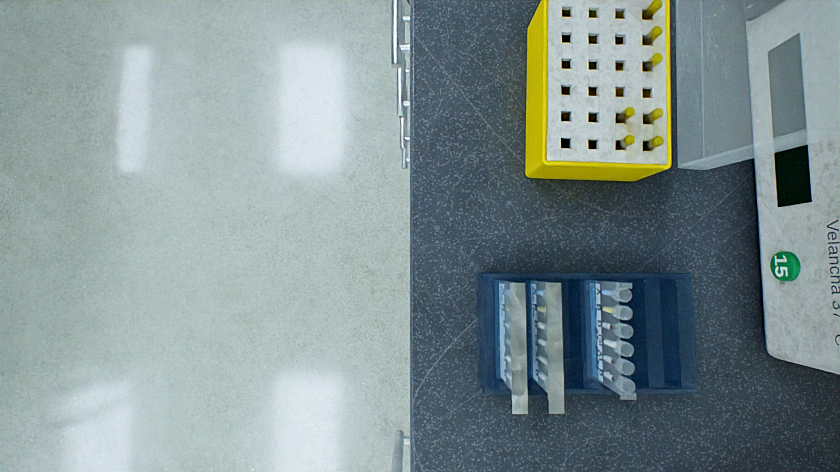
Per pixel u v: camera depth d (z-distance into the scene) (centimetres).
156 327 121.3
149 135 125.4
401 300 122.1
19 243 122.9
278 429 119.3
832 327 26.4
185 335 121.1
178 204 123.9
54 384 120.0
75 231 123.2
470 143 33.9
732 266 33.2
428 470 32.0
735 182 33.7
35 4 128.3
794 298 29.1
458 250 33.2
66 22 127.9
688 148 33.9
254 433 119.2
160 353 120.7
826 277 26.8
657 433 32.2
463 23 34.6
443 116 34.0
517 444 32.1
